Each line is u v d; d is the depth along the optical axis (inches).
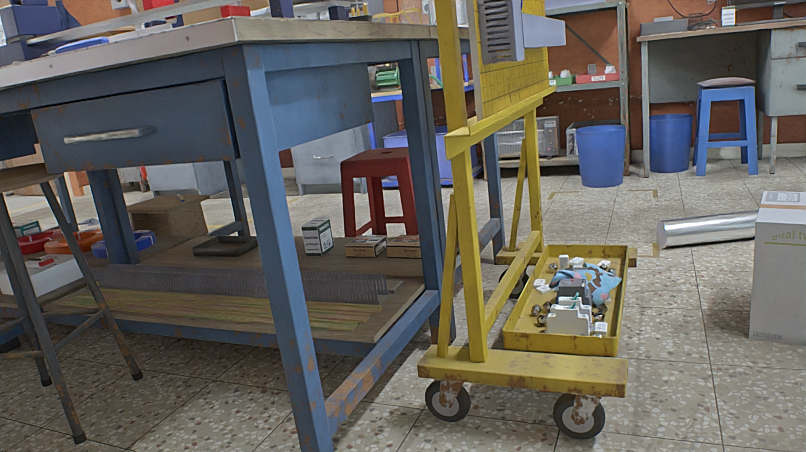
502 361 44.20
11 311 68.16
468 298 43.11
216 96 31.53
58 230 97.89
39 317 48.59
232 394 56.12
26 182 47.04
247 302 58.59
